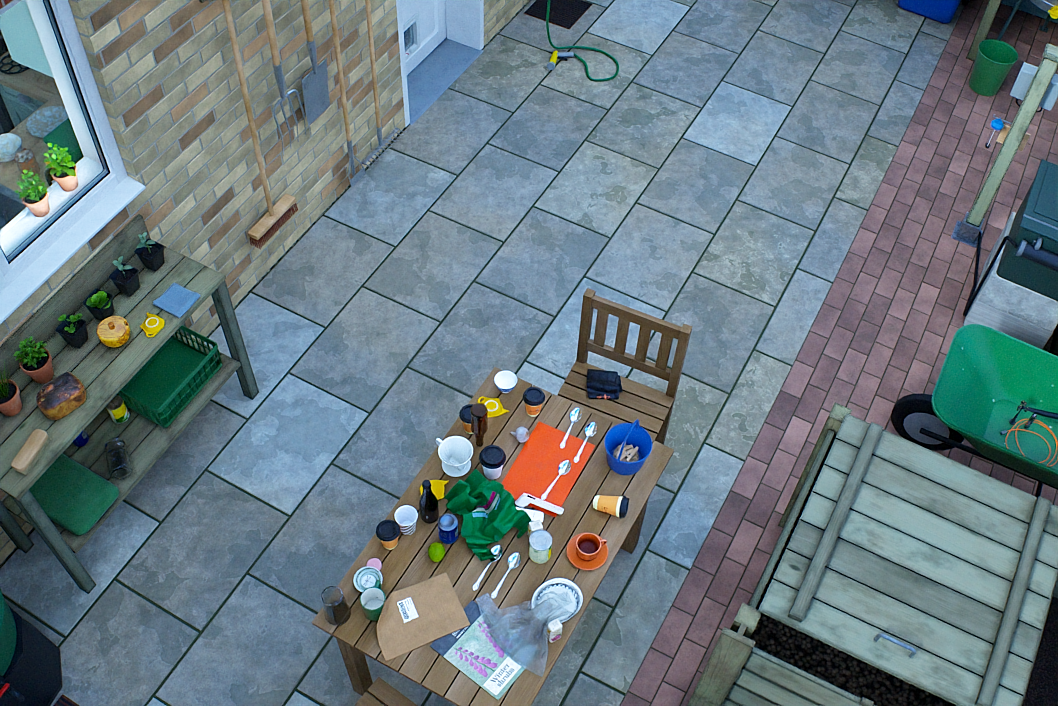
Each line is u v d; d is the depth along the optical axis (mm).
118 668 4025
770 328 5196
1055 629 3905
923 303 5340
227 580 4277
